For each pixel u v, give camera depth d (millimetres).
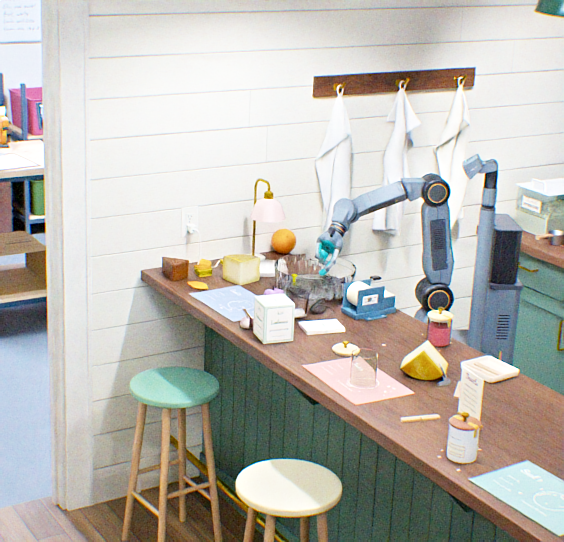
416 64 4705
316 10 4390
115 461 4498
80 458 4393
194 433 4656
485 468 2930
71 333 4221
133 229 4249
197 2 4122
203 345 4560
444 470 2911
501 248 4064
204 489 4217
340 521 3863
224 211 4430
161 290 4176
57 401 4331
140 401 3939
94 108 4034
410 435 3090
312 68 4451
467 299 5232
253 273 4214
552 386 4944
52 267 4180
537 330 4978
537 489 2831
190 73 4187
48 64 3956
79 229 4119
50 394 4352
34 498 4514
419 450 3010
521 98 5054
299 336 3736
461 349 3683
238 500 4140
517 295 4119
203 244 4423
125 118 4105
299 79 4435
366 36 4539
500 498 2779
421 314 4224
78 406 4324
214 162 4345
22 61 7891
